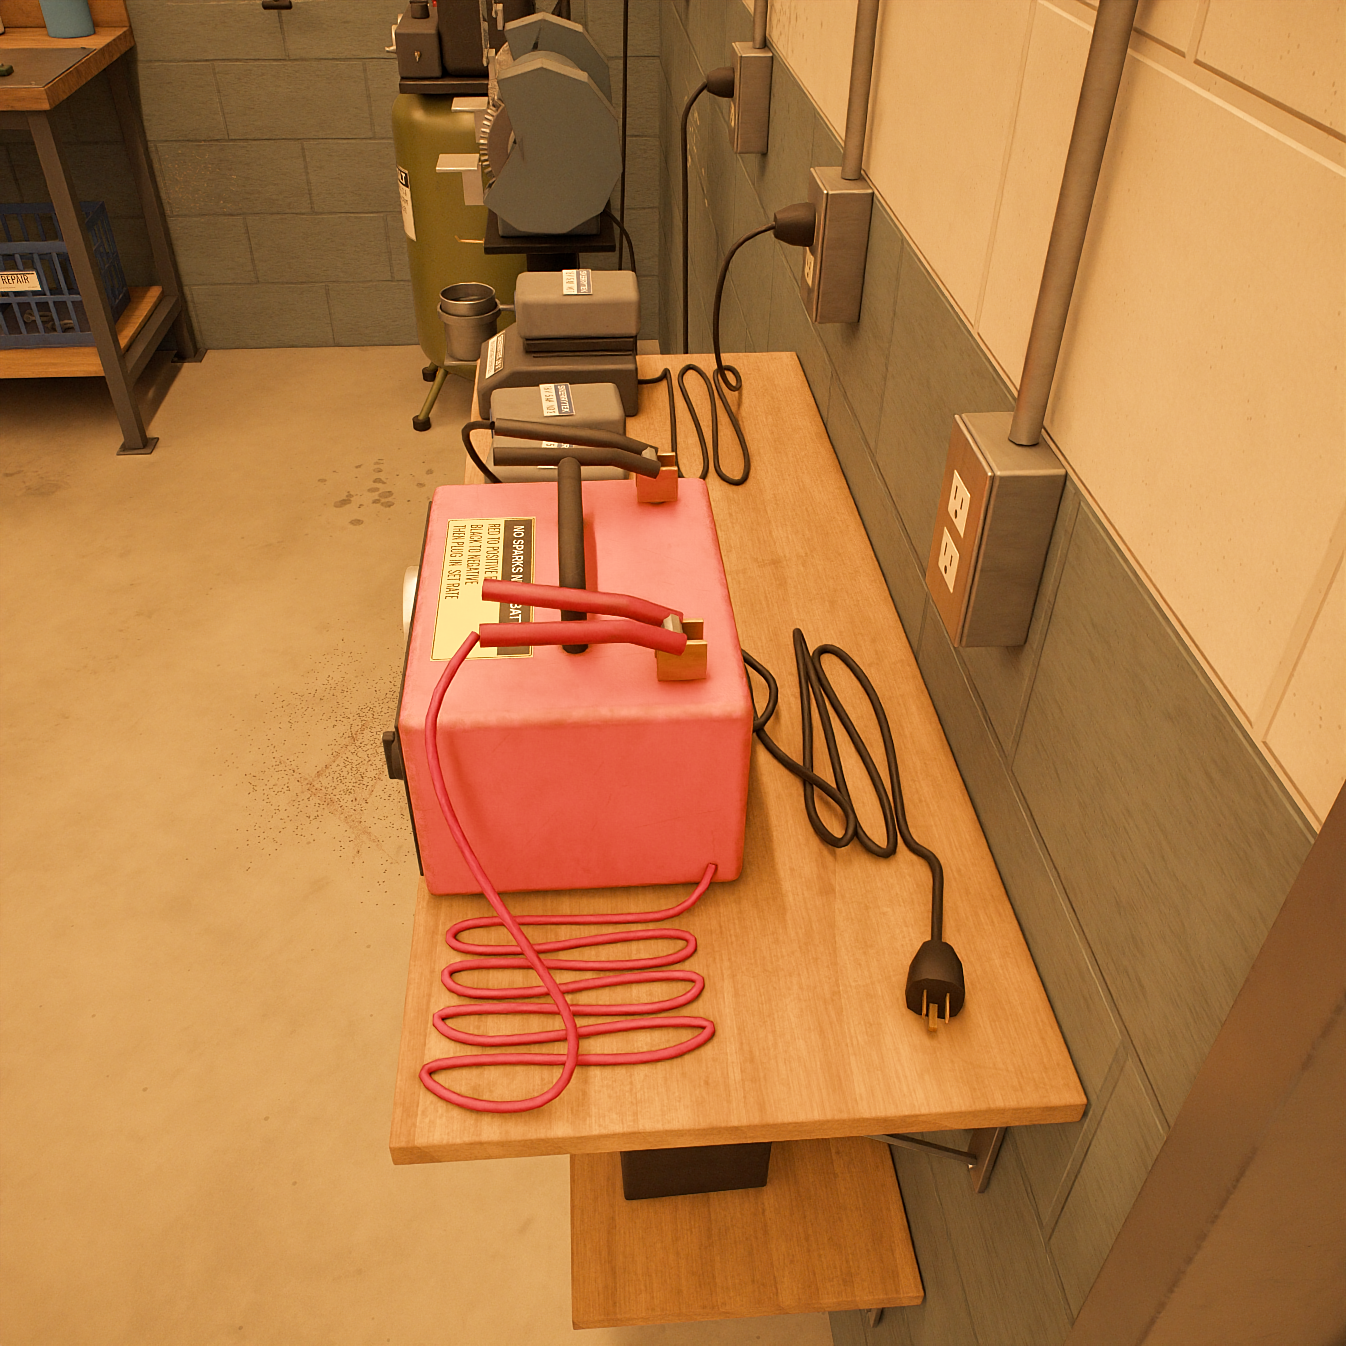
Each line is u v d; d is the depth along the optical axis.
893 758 0.857
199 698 2.400
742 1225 1.056
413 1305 1.484
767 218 1.608
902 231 0.957
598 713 0.667
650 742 0.678
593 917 0.742
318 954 1.904
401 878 2.031
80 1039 1.778
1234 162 0.477
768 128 1.567
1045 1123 0.662
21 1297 1.487
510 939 0.736
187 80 3.254
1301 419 0.439
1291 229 0.441
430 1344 1.448
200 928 1.943
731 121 1.592
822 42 1.224
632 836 0.725
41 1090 1.712
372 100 3.318
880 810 0.826
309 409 3.409
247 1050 1.766
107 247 3.511
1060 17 0.637
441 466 3.155
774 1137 0.650
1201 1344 0.593
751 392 1.341
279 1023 1.803
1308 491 0.437
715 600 0.751
